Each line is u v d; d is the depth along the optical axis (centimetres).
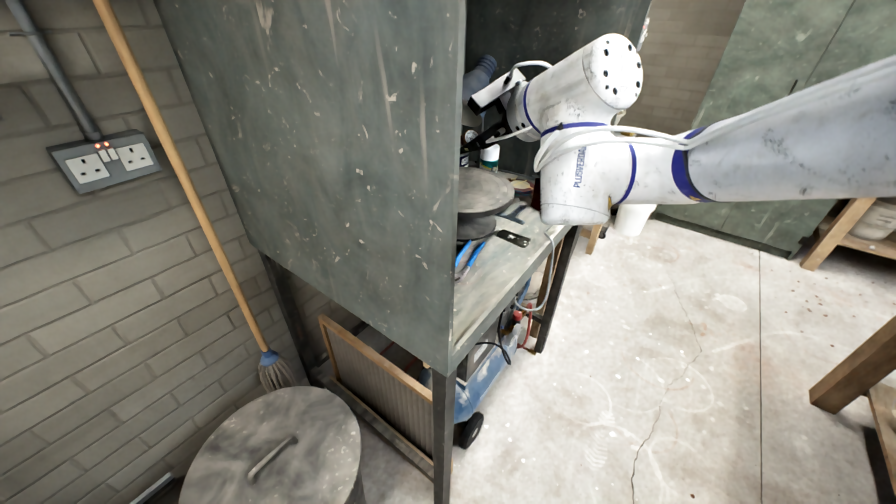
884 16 170.1
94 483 93.2
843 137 25.8
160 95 74.9
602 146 47.8
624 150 48.0
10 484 78.5
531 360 172.3
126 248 79.9
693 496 125.9
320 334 144.8
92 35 63.9
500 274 88.5
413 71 39.0
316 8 43.4
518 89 58.0
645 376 165.7
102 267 77.6
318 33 45.3
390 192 51.8
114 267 79.4
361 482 104.1
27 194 64.6
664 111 287.1
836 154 26.4
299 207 72.7
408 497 124.6
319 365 144.7
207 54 65.7
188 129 81.2
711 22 245.9
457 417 123.4
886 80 24.2
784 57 196.3
